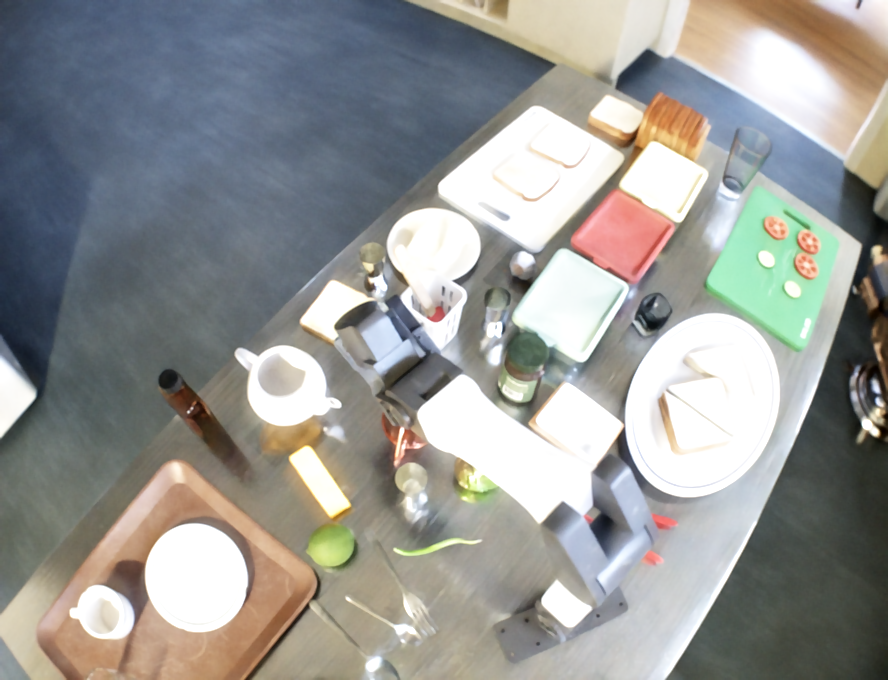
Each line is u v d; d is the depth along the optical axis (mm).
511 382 986
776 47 3230
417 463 988
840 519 1798
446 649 840
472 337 1104
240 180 2492
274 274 2255
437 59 2922
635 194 1198
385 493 962
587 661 829
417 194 1267
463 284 1159
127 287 2219
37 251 2310
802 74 3101
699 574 893
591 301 1073
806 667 1543
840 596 1657
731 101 2876
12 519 1730
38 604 821
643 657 828
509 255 1194
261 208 2414
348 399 1040
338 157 2558
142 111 2750
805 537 1774
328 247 2319
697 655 1599
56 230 2367
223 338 2117
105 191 2476
